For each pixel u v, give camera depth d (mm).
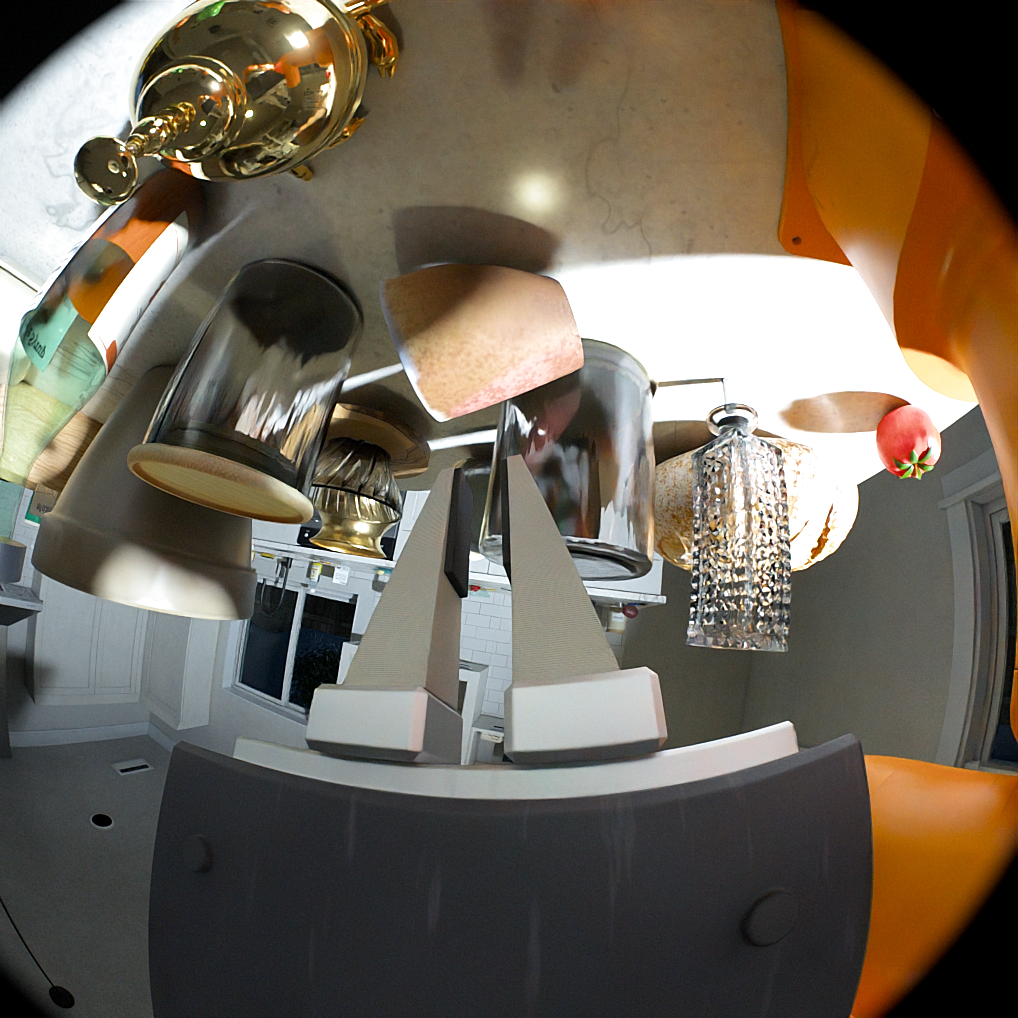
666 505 272
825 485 182
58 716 1635
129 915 633
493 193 112
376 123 80
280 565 2656
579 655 52
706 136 59
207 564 248
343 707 54
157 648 2394
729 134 53
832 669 1058
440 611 68
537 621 58
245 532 316
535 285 135
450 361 145
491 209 121
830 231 61
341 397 306
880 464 191
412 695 53
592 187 100
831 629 1128
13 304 96
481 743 2052
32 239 72
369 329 214
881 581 842
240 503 196
